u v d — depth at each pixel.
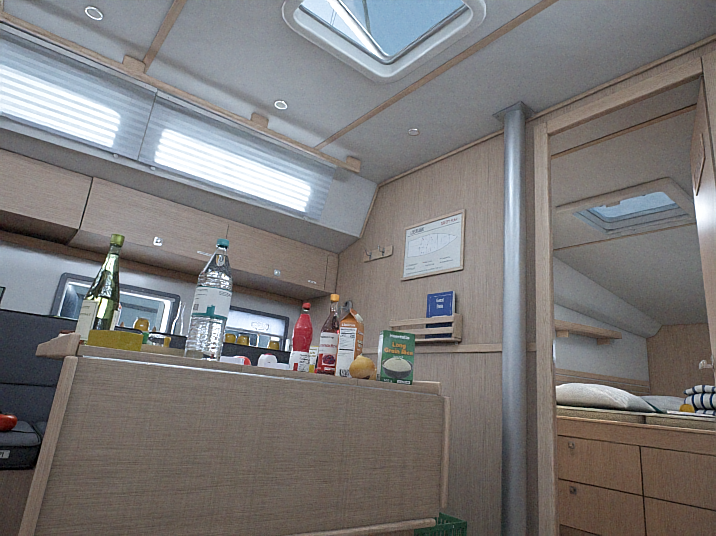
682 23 1.551
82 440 0.870
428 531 1.683
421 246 2.481
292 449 1.139
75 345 0.906
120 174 2.244
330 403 1.229
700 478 2.172
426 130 2.303
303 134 2.444
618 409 2.680
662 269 3.464
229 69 1.992
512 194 1.959
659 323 4.207
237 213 2.608
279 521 1.089
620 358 4.106
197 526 0.974
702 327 3.982
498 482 1.813
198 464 0.994
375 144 2.475
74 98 2.009
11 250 2.313
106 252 2.520
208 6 1.668
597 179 2.498
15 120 1.915
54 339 1.102
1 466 1.384
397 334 1.531
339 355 1.513
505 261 1.903
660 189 2.458
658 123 1.984
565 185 2.597
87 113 2.048
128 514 0.898
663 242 3.182
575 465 2.621
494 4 1.547
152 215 2.367
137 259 2.609
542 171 1.986
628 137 2.102
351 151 2.569
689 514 2.172
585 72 1.814
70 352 0.899
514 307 1.824
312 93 2.100
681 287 3.603
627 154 2.237
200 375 1.026
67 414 0.861
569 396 2.857
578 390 2.841
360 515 1.234
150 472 0.933
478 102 2.053
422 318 2.260
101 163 2.169
